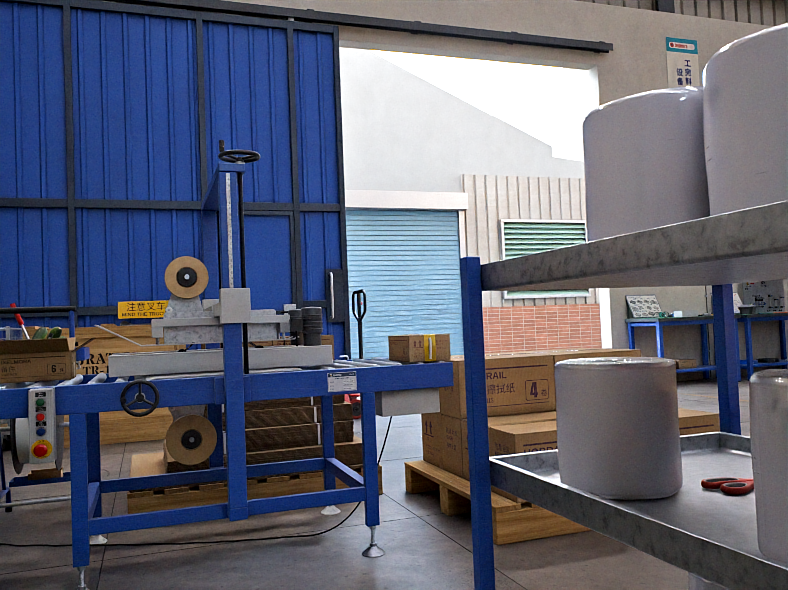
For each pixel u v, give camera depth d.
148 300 6.727
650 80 8.870
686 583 2.210
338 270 7.304
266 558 2.617
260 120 7.163
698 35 9.158
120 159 6.706
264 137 7.168
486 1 8.157
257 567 2.522
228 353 2.394
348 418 3.608
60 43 6.582
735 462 1.346
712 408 6.175
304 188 7.260
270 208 7.107
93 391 2.324
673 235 0.827
